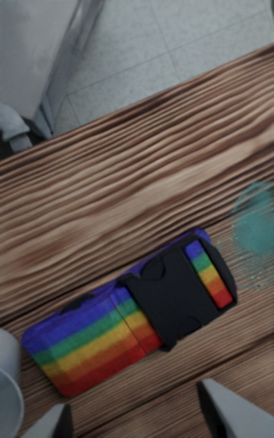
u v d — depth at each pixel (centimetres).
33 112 46.3
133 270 30.0
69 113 115.6
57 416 12.0
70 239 29.9
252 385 33.9
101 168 29.5
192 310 28.8
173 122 29.9
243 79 30.3
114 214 30.1
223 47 120.0
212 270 28.7
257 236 32.0
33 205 29.1
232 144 30.8
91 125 29.0
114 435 32.5
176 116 29.9
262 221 32.0
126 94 117.4
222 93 30.2
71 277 30.2
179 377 32.7
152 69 117.6
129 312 28.7
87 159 29.3
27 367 30.6
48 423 11.5
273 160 31.5
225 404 10.7
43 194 29.1
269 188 31.8
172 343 28.9
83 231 29.9
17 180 28.7
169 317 28.6
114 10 113.8
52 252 29.8
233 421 9.6
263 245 32.2
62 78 99.9
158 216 30.7
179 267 28.3
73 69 101.0
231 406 10.5
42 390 31.0
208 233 31.5
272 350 33.7
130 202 30.2
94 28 113.6
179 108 29.8
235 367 33.4
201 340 32.6
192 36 118.2
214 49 119.7
